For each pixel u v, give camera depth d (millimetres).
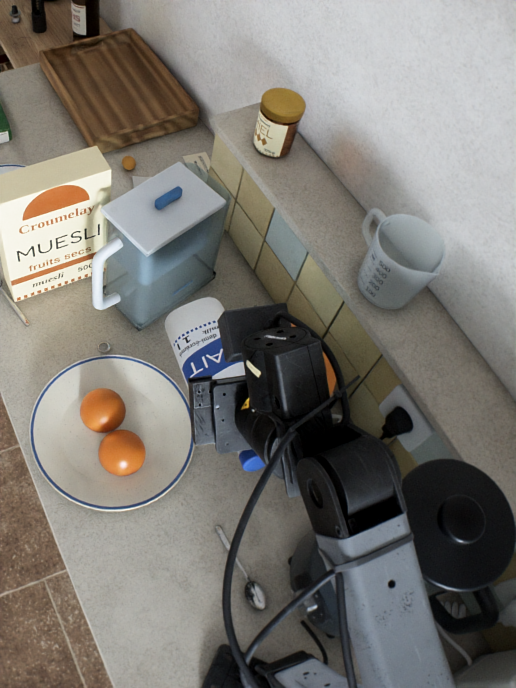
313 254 944
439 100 758
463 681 675
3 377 1071
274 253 1086
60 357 1090
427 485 588
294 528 894
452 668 749
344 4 867
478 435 744
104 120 1444
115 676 784
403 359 818
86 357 1088
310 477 450
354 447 446
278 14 1030
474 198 752
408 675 386
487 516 562
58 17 1811
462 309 831
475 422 755
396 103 837
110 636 817
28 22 1801
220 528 900
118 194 1312
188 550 885
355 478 426
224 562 871
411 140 832
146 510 925
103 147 1369
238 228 1185
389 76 832
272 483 939
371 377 902
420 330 843
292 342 502
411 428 819
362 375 924
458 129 743
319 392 491
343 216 974
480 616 546
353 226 961
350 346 935
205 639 807
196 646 802
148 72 1548
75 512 928
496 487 580
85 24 1648
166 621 826
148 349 1093
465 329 835
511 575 691
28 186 967
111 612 837
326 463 443
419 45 758
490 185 720
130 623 826
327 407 496
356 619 409
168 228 946
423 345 829
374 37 833
